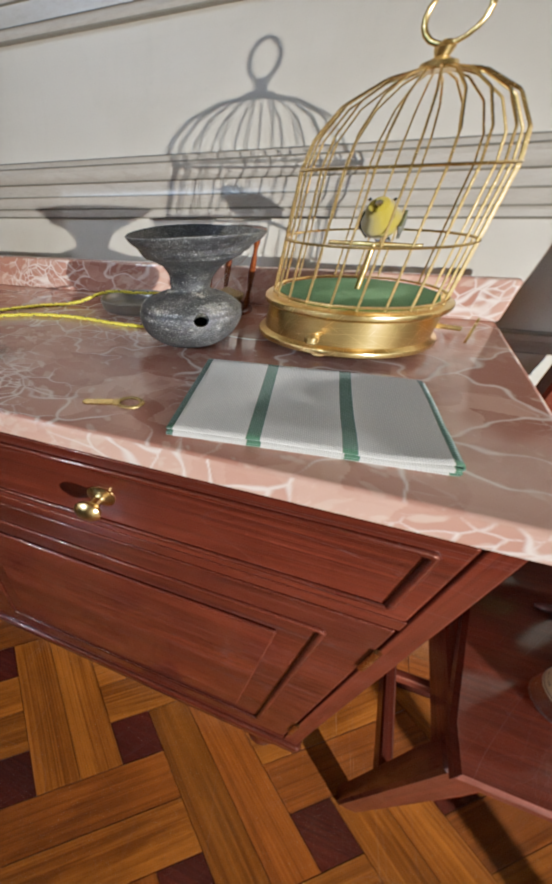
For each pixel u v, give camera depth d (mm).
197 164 551
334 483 253
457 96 435
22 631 977
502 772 410
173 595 464
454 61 297
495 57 409
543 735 435
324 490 254
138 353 450
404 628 341
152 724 802
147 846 656
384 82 312
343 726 788
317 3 433
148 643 594
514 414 314
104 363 429
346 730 782
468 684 480
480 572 270
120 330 521
